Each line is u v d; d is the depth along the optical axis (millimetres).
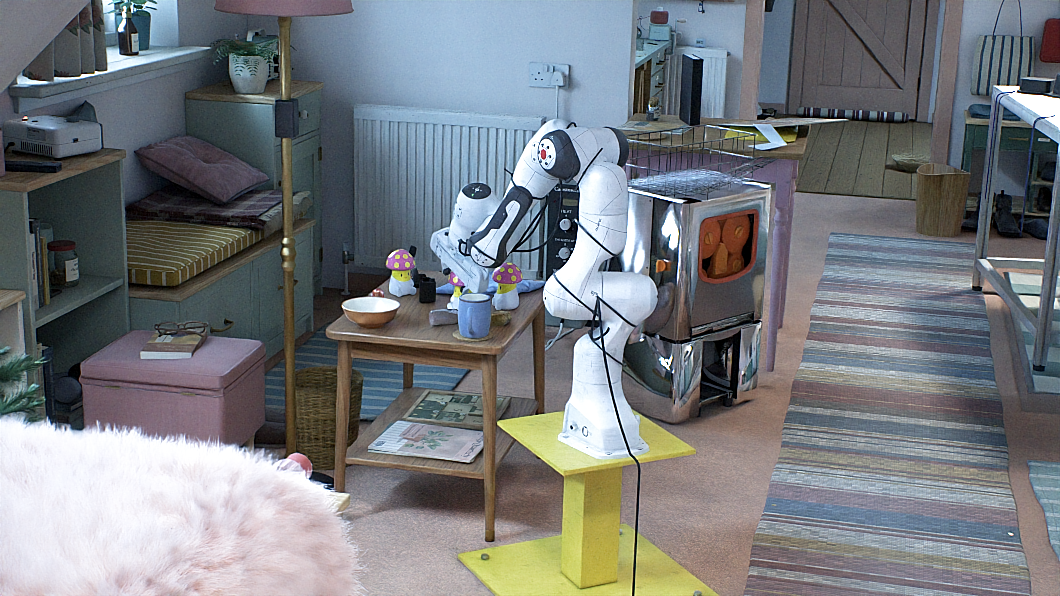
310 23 5833
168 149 5148
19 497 2304
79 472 2359
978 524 4030
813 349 5472
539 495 4142
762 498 4166
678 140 5142
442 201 5788
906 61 10564
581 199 3393
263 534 2342
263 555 2291
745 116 8107
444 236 3882
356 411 4281
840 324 5785
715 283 4659
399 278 4084
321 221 5922
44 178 3940
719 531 3950
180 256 4569
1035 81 5890
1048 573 3769
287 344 3963
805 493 4198
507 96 5722
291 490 2489
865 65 10656
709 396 4818
